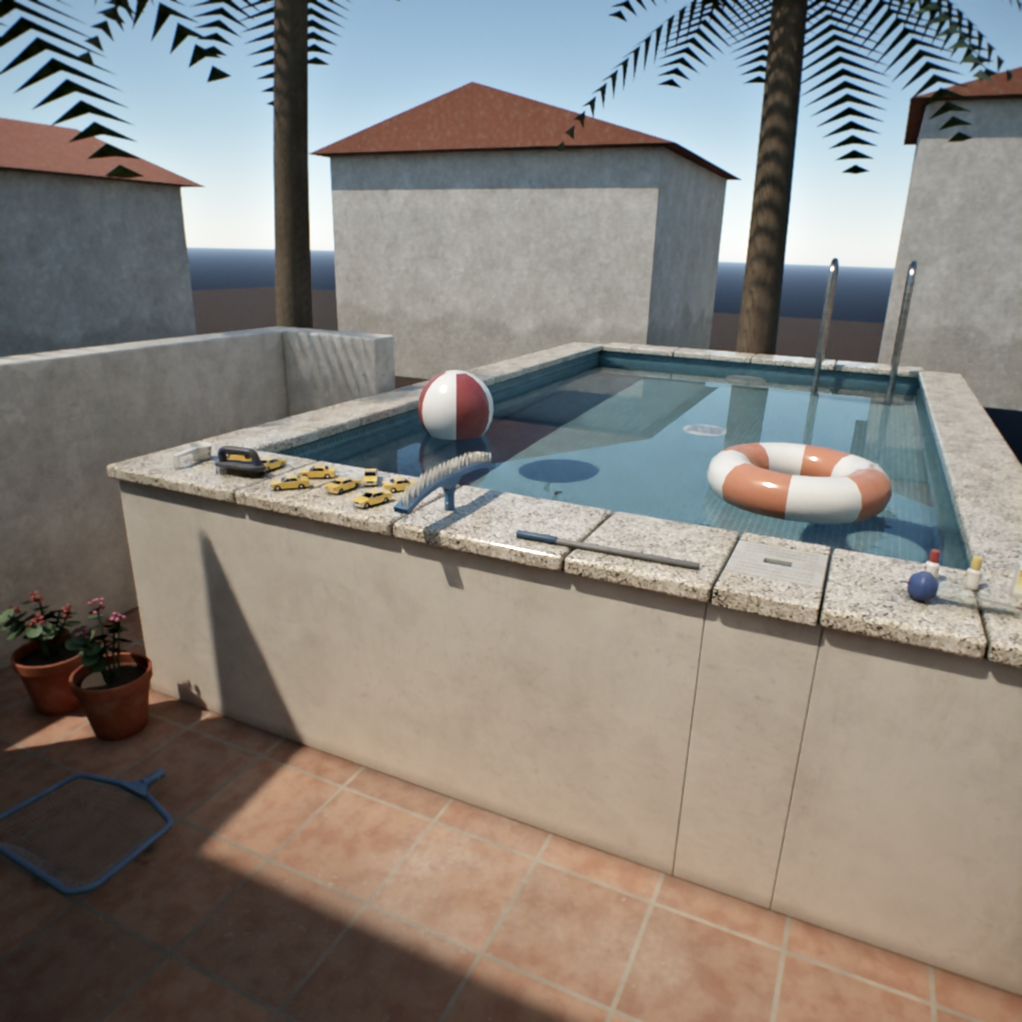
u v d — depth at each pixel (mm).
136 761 2191
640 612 1666
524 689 1866
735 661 1604
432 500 2042
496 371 4194
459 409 3008
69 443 2729
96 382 2787
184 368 3140
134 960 1580
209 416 3305
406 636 1980
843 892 1655
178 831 1935
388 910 1724
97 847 1874
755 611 1526
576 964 1605
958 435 2977
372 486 2131
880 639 1460
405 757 2116
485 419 3089
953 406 3580
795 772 1621
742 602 1532
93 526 2874
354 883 1795
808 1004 1529
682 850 1806
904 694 1471
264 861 1850
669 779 1763
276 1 6584
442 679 1971
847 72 7223
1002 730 1412
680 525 1894
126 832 1926
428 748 2067
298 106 6838
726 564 1716
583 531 1835
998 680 1390
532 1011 1502
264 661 2252
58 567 2769
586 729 1822
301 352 3607
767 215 6452
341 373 3543
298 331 3591
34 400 2585
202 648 2360
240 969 1570
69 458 2739
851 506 2197
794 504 2206
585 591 1710
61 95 4659
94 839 1894
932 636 1393
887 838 1574
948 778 1483
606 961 1614
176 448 2464
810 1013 1510
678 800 1769
